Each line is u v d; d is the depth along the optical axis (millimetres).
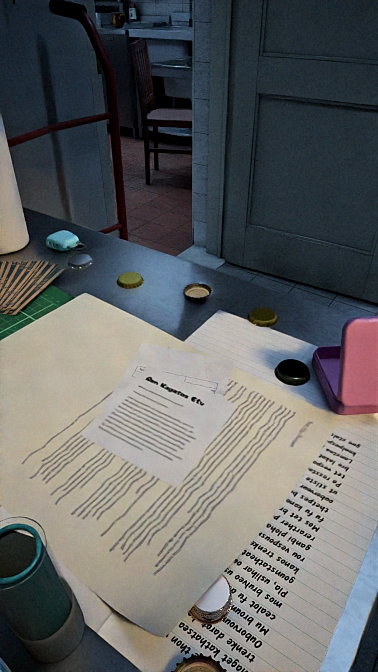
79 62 1232
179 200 3087
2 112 1100
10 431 348
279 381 396
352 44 1604
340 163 1845
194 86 2082
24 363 410
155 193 3192
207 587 244
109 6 4389
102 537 284
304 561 273
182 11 4017
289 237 2126
